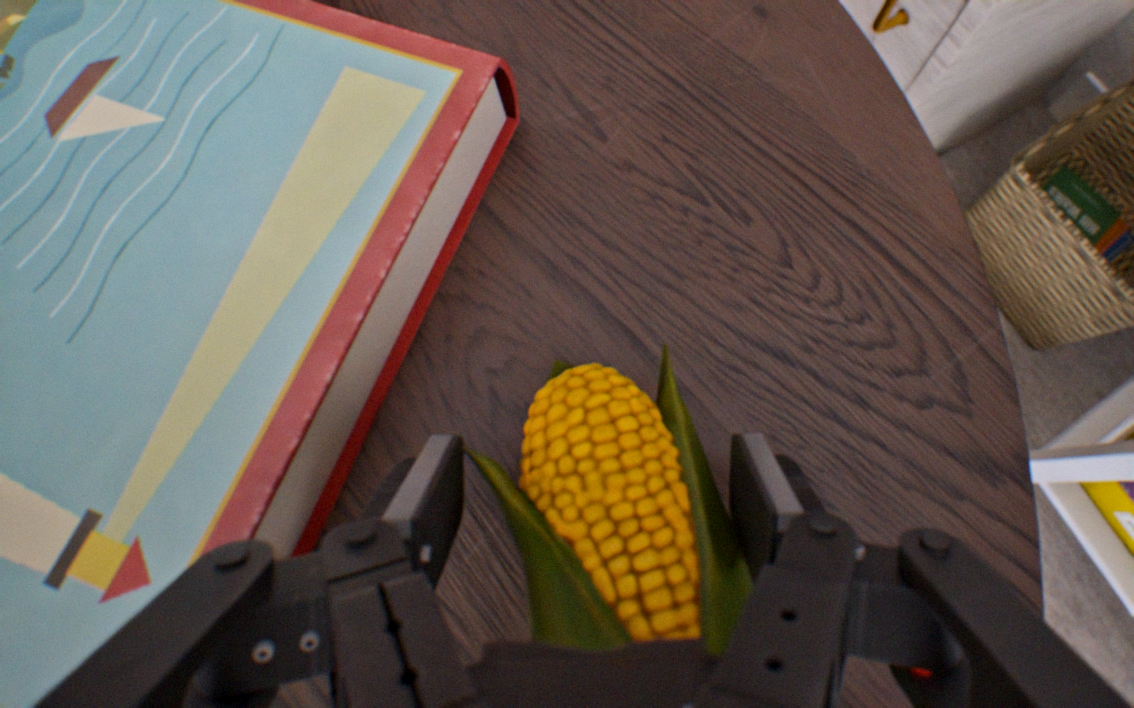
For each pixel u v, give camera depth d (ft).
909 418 0.643
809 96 0.804
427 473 0.421
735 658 0.248
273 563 0.324
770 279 0.699
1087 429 1.903
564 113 0.776
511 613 0.555
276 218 0.562
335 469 0.588
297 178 0.580
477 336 0.657
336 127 0.604
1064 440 1.886
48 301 0.520
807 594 0.287
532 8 0.842
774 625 0.267
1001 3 1.546
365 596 0.275
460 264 0.689
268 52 0.637
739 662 0.246
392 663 0.240
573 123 0.770
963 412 0.648
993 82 2.217
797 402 0.645
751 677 0.239
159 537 0.452
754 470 0.439
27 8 0.647
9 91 0.604
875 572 0.351
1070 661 0.267
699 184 0.744
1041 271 2.249
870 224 0.733
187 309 0.524
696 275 0.697
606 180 0.740
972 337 0.682
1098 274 2.019
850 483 0.615
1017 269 2.359
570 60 0.809
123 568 0.443
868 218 0.737
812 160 0.765
